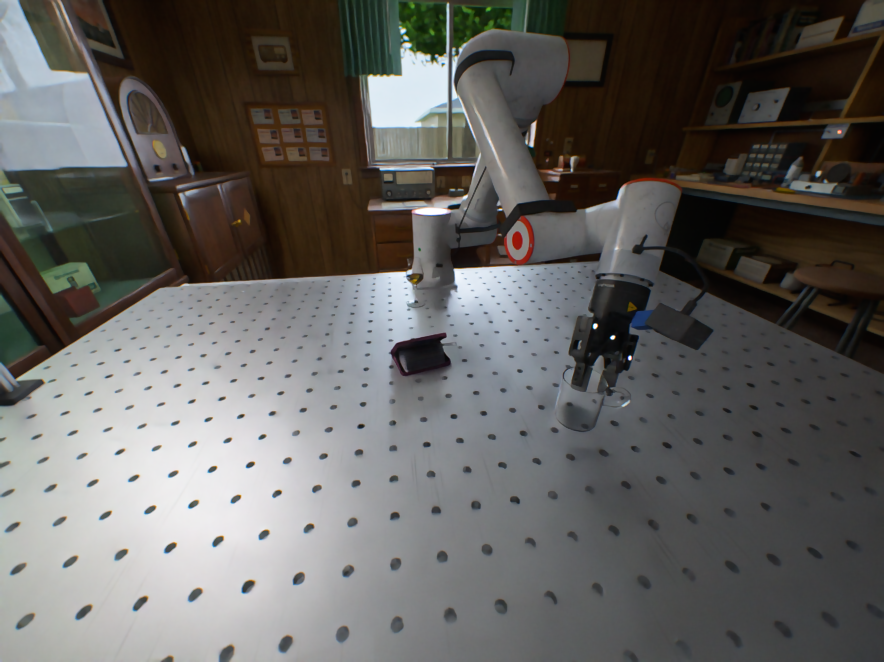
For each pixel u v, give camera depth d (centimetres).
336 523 39.2
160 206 145.4
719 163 285.3
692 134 281.8
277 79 229.0
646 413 54.4
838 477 43.8
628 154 288.5
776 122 214.9
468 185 281.1
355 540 37.5
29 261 82.2
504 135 55.5
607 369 51.6
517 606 32.0
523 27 224.1
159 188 141.4
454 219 96.4
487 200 90.7
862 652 28.9
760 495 41.7
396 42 220.5
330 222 280.0
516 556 35.8
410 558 35.8
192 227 152.2
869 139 195.2
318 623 31.0
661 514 39.7
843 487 42.5
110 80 135.9
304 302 94.5
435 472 45.1
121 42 175.1
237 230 197.3
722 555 35.7
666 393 58.7
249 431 52.0
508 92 65.9
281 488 43.3
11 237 78.7
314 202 270.6
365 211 279.8
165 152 158.3
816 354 68.8
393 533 38.1
